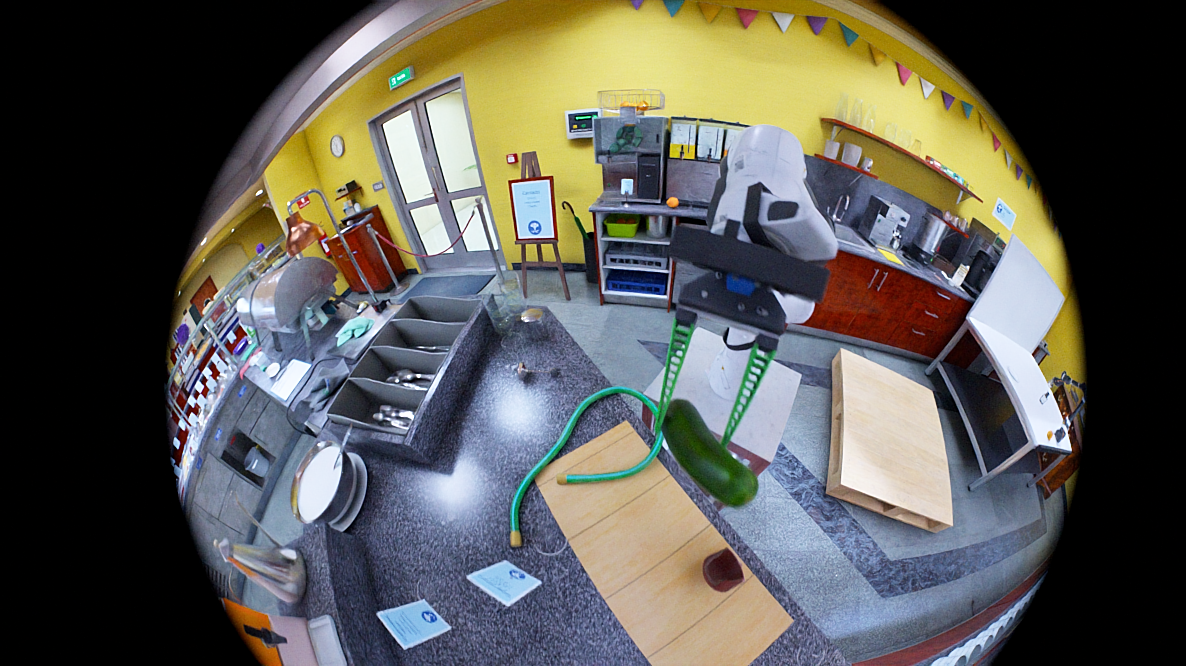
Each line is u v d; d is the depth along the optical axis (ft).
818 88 3.636
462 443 2.117
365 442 1.842
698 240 0.642
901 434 4.557
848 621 2.954
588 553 1.617
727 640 1.235
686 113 5.105
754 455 2.385
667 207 5.700
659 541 1.661
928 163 3.366
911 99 2.589
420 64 3.807
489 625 1.288
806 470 4.829
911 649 2.023
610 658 1.204
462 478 1.925
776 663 1.095
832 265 5.431
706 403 2.727
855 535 3.898
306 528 1.455
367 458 1.978
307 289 2.601
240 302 2.547
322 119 4.207
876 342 6.601
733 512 4.447
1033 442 2.038
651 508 1.803
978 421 4.232
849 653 2.579
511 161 6.540
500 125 5.763
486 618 1.315
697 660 1.172
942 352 5.561
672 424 0.918
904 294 5.225
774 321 0.792
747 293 0.776
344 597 0.994
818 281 0.569
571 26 3.480
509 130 5.892
